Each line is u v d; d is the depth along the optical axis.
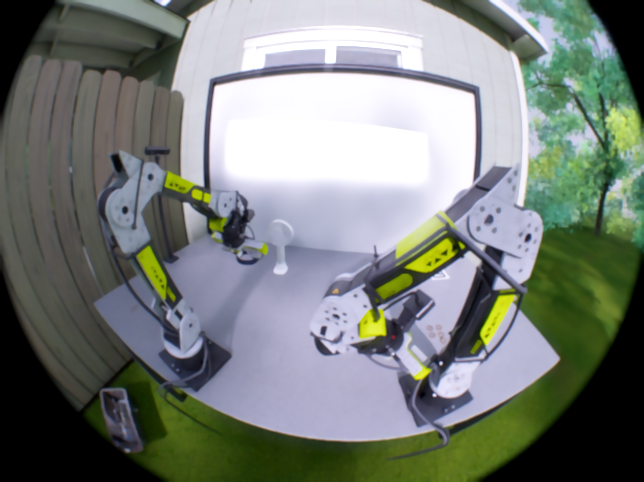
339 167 0.869
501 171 0.140
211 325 0.391
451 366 0.159
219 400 0.182
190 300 0.464
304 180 0.901
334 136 0.848
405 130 0.797
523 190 0.902
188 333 0.245
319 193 0.902
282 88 0.837
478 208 0.136
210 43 1.018
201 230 1.284
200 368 0.235
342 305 0.204
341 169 0.869
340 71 0.787
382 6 0.837
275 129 0.877
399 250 0.208
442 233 0.157
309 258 0.851
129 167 0.165
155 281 0.200
